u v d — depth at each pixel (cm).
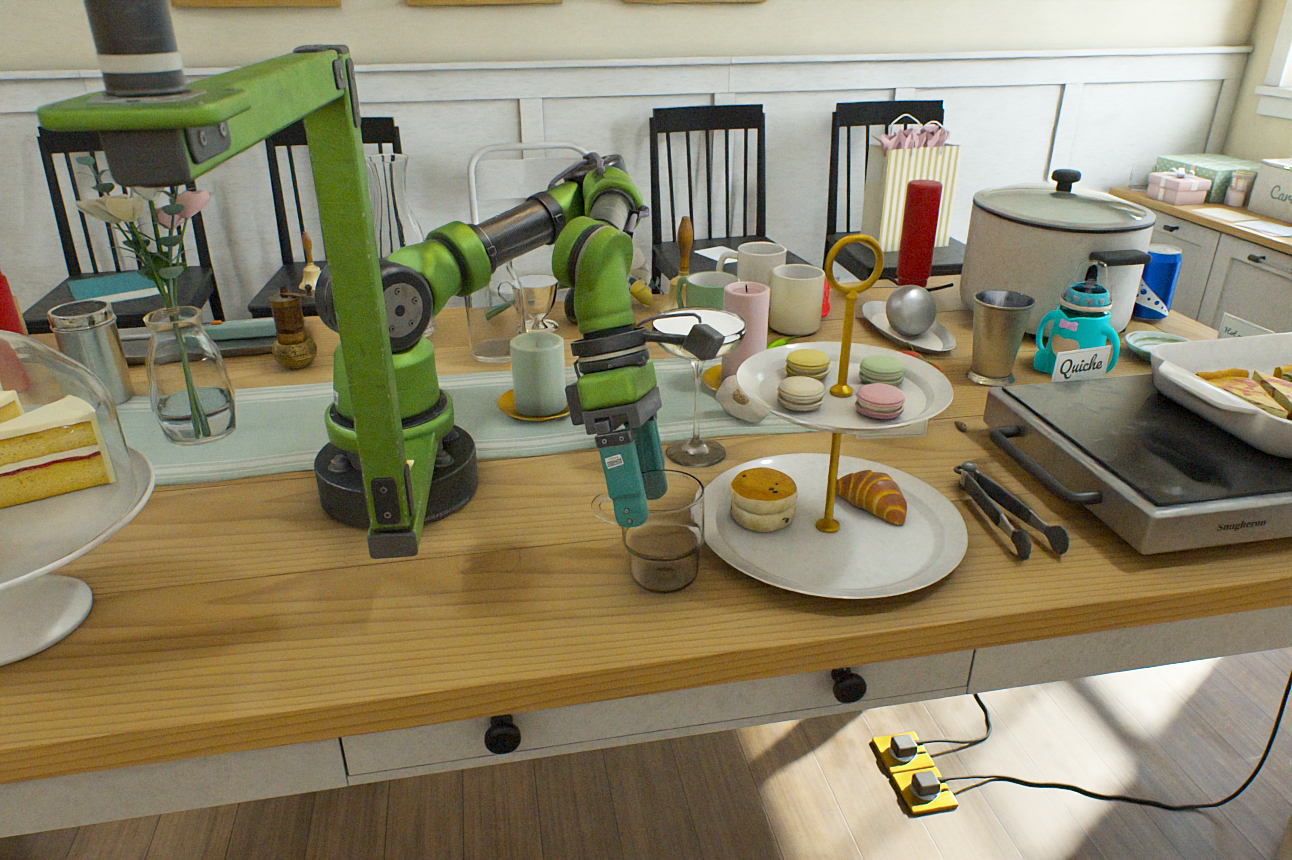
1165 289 144.5
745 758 163.2
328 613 81.2
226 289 297.2
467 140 290.9
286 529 93.6
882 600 82.6
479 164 283.2
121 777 76.3
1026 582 84.9
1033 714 172.5
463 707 73.7
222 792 79.0
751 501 90.1
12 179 271.5
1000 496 95.8
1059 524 93.8
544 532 92.9
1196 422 100.4
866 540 90.4
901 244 149.2
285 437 112.0
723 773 160.1
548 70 285.1
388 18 271.8
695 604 82.2
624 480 76.4
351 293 66.8
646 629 79.0
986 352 123.8
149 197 105.6
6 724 69.3
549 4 278.3
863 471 96.3
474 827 150.2
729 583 85.0
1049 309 136.3
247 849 146.6
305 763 79.3
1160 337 136.7
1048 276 134.5
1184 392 101.7
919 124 292.0
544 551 89.8
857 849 146.1
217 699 71.6
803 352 89.1
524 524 94.2
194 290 260.3
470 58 280.8
